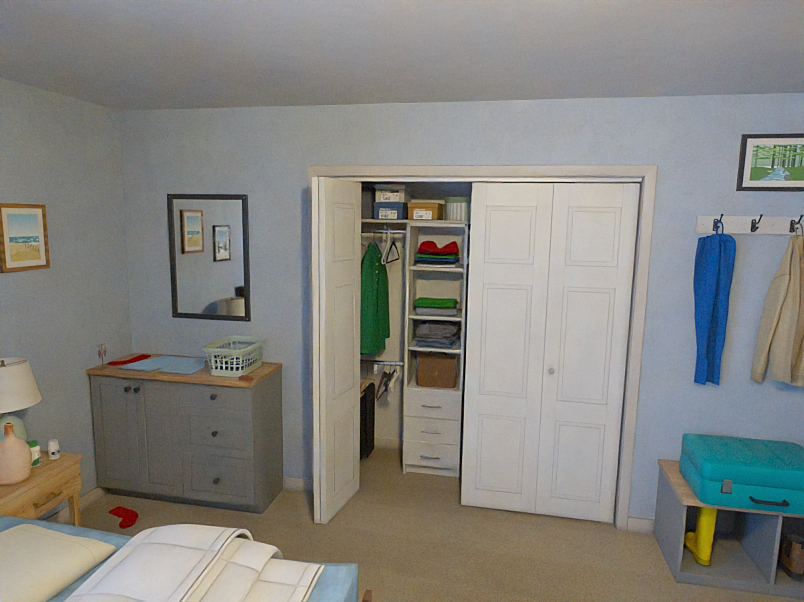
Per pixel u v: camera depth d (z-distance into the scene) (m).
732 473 2.534
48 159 2.938
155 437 3.249
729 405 2.960
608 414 3.136
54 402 3.051
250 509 3.288
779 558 2.765
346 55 2.194
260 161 3.302
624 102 2.854
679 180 2.854
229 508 3.317
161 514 3.256
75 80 2.682
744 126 2.759
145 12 1.763
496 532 3.126
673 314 2.952
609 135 2.891
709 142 2.801
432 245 3.598
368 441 3.864
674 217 2.883
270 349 3.464
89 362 3.295
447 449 3.714
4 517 2.137
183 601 1.567
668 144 2.840
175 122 3.377
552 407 3.195
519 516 3.299
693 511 3.068
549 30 1.867
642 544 3.033
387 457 4.083
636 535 3.119
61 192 3.033
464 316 3.582
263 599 1.691
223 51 2.168
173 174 3.429
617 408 3.121
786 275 2.695
